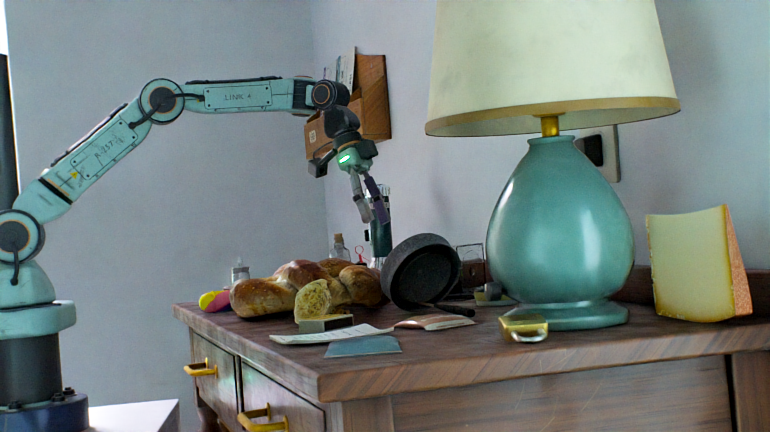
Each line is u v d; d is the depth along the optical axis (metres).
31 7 2.526
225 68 2.654
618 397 0.976
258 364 1.112
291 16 2.706
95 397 2.546
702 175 1.154
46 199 1.581
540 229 1.025
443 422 0.926
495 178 1.679
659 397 0.988
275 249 2.679
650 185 1.253
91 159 1.602
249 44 2.673
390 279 1.308
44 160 2.525
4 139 1.676
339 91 1.655
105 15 2.573
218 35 2.651
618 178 1.313
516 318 0.998
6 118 1.680
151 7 2.605
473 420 0.934
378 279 1.411
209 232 2.632
